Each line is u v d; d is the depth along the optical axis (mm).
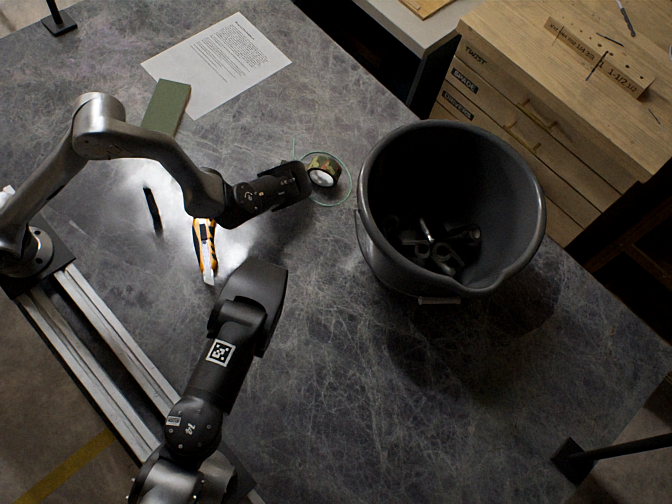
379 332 1152
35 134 1247
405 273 1025
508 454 1082
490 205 1174
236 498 950
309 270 1191
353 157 1325
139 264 1151
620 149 1278
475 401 1117
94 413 1798
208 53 1402
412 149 1126
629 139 1292
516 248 1058
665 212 1432
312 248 1213
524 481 1064
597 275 1888
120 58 1362
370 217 981
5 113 1260
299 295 1165
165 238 1181
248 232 1211
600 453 979
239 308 755
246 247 1195
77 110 763
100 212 1188
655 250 1572
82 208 1187
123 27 1404
